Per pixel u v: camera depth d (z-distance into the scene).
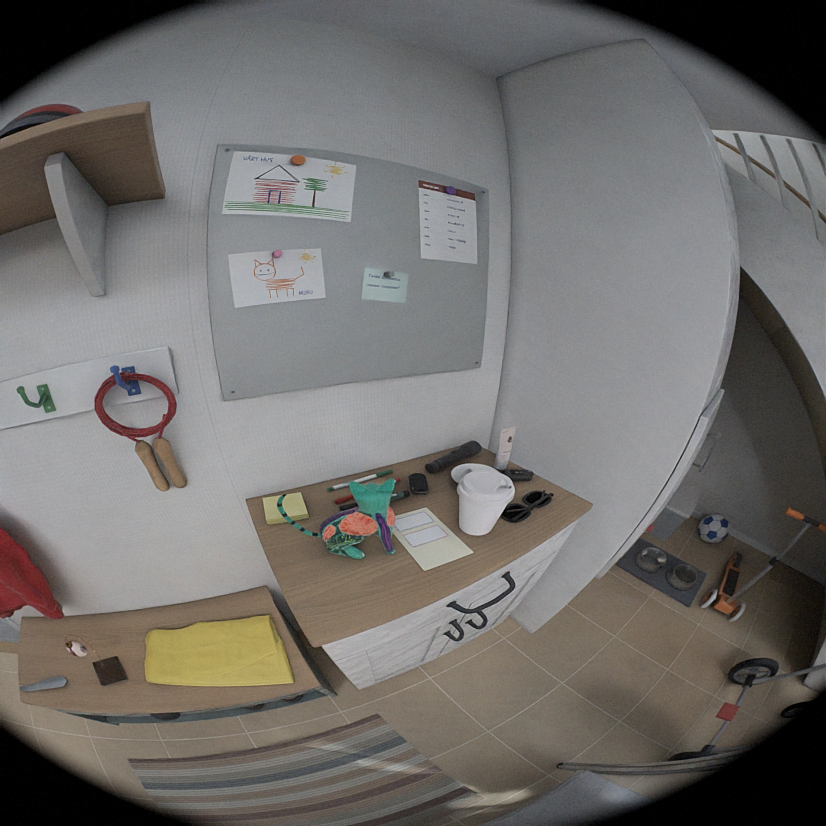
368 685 0.614
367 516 0.414
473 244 0.578
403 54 0.229
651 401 0.482
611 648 0.701
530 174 0.495
